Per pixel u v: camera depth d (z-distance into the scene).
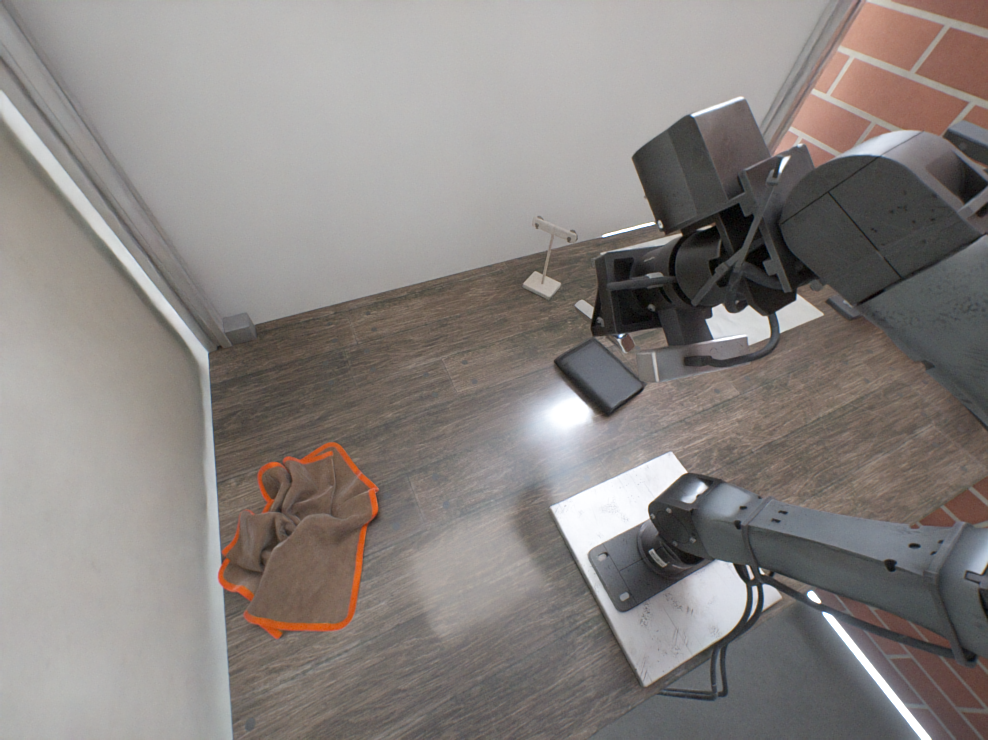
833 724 1.063
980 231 0.175
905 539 0.281
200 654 0.467
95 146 0.445
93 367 0.442
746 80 0.789
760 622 0.501
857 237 0.208
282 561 0.478
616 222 0.945
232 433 0.618
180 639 0.441
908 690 1.061
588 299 0.830
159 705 0.380
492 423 0.649
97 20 0.403
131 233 0.525
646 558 0.511
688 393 0.702
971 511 0.834
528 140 0.695
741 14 0.681
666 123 0.788
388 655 0.464
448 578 0.514
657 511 0.451
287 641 0.467
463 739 0.425
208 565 0.547
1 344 0.336
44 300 0.401
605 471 0.610
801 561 0.322
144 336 0.574
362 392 0.672
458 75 0.574
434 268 0.824
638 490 0.580
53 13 0.389
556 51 0.604
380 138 0.595
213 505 0.617
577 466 0.612
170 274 0.578
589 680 0.459
